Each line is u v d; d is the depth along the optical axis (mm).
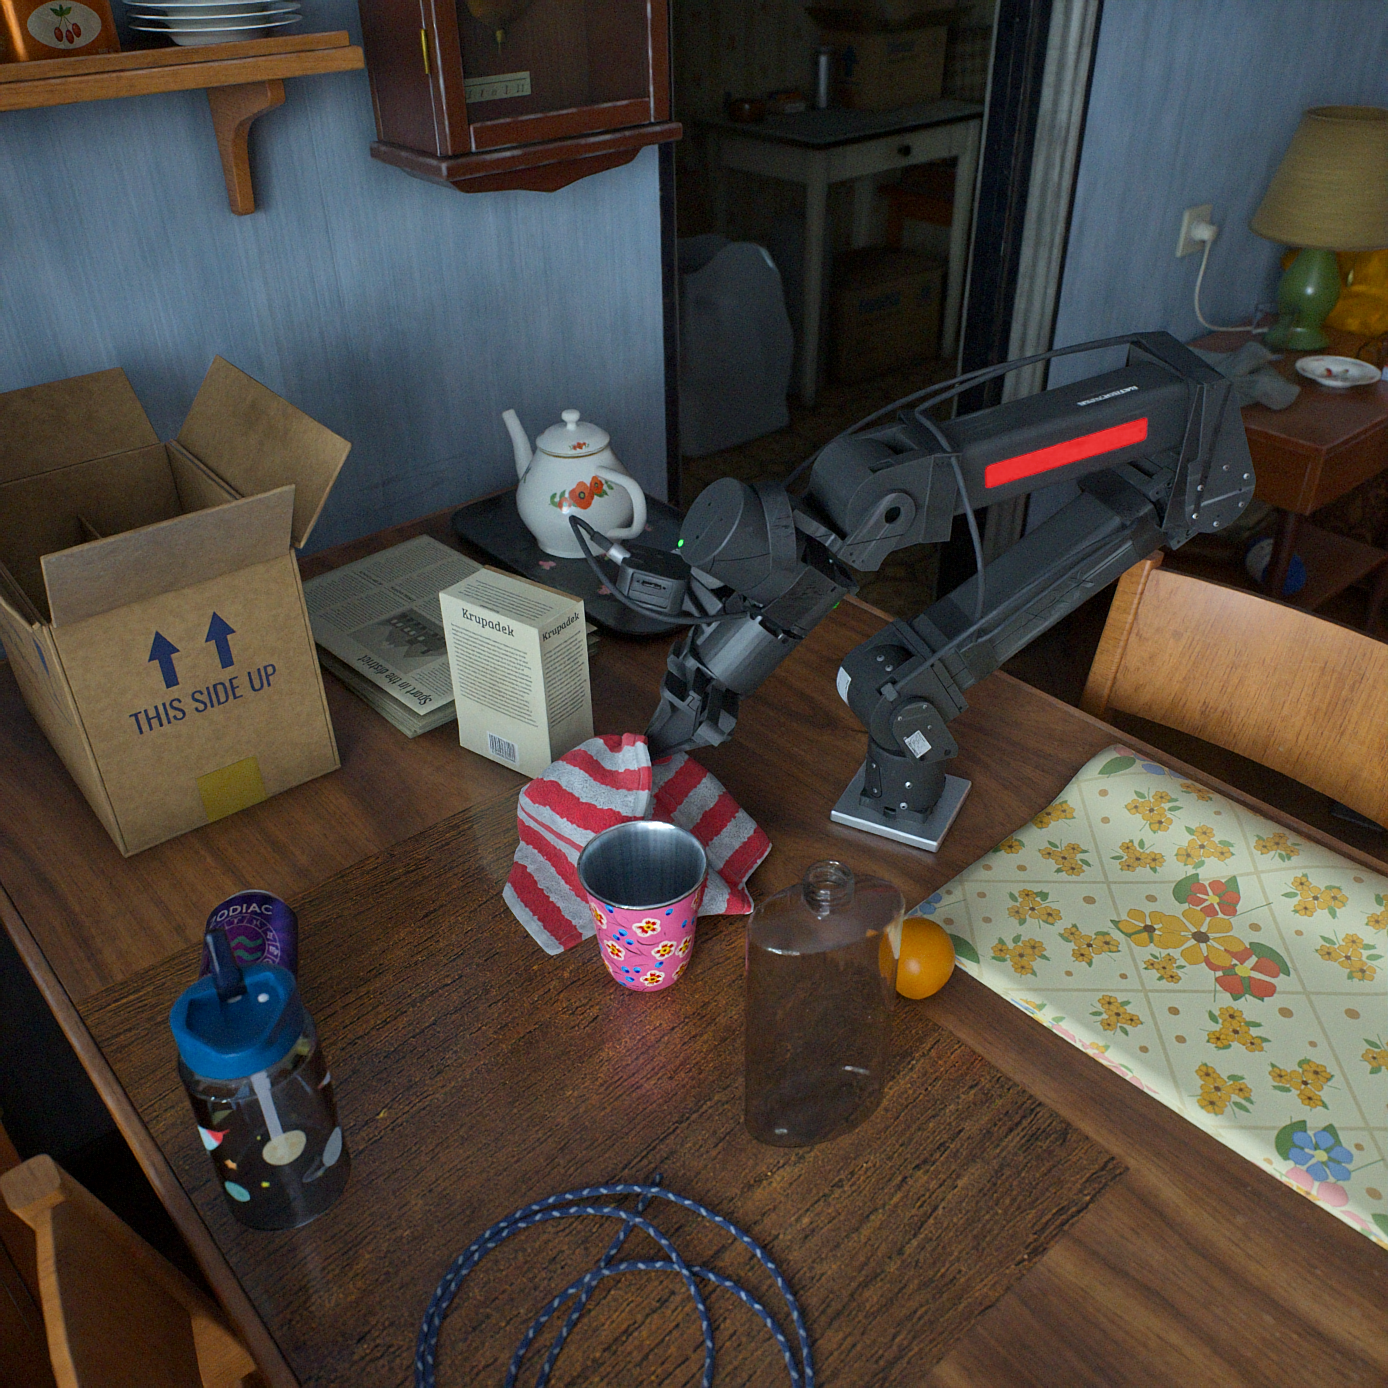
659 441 1685
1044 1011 818
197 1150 741
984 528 2459
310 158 1225
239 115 1103
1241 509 890
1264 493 2105
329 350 1321
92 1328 577
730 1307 658
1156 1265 675
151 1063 795
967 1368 631
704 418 3409
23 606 860
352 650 1164
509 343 1464
